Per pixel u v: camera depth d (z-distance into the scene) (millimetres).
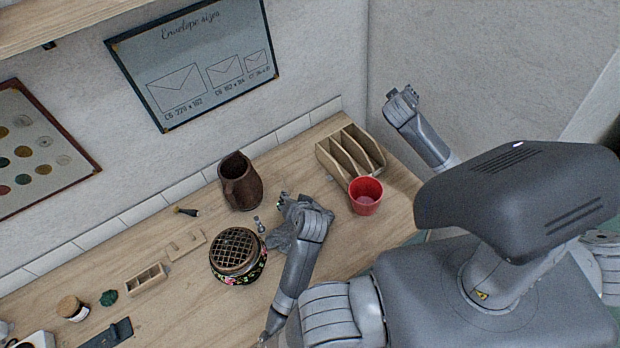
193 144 1139
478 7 827
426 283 505
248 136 1250
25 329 1033
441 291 496
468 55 921
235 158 1129
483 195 316
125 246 1164
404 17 1051
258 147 1302
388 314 504
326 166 1229
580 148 327
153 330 988
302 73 1199
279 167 1289
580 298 469
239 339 946
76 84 835
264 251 984
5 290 1093
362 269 1032
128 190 1115
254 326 962
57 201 1004
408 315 482
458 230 1386
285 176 1261
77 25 616
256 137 1275
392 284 512
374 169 1223
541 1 702
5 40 591
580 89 723
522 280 387
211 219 1188
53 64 783
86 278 1110
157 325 995
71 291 1089
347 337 524
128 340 979
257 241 972
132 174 1085
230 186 1047
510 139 941
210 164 1234
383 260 538
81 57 804
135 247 1157
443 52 989
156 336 977
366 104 1508
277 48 1079
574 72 716
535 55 768
